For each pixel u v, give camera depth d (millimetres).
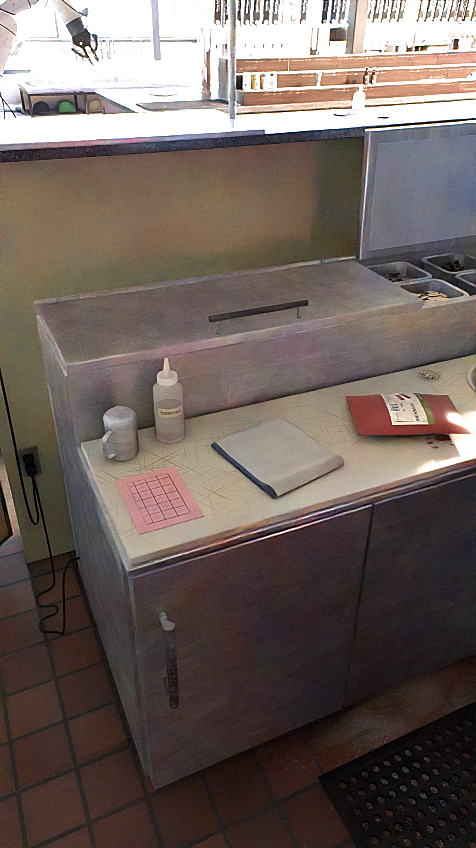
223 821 1711
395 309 1722
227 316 1542
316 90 5568
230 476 1417
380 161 1872
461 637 1866
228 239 2145
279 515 1315
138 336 1540
